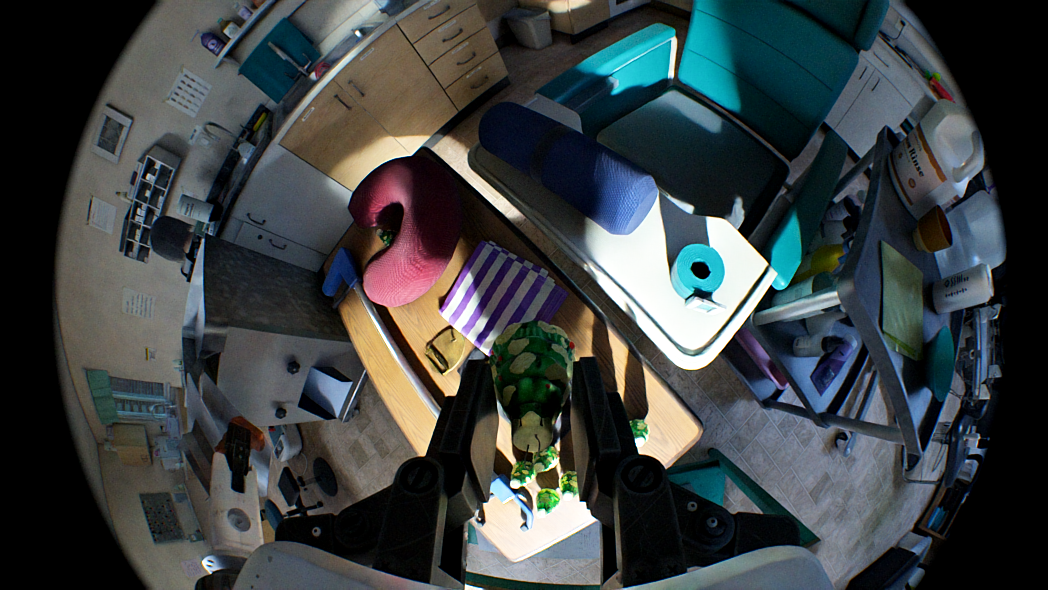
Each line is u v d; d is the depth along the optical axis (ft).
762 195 1.842
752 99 1.624
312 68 2.986
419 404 1.439
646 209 1.204
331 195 4.104
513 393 0.287
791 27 0.740
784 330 1.669
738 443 2.823
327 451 4.571
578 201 1.223
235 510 0.288
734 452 2.812
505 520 1.197
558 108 1.623
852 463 1.935
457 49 3.509
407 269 1.263
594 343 1.263
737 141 1.842
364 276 1.315
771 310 1.454
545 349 0.338
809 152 3.028
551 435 0.250
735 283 1.170
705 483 2.466
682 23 4.252
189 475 3.619
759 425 2.776
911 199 0.455
